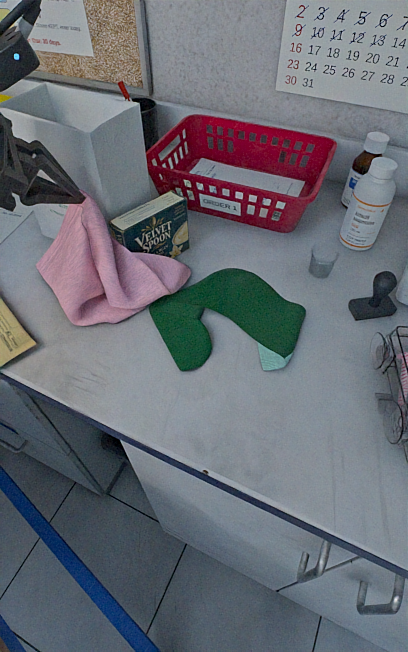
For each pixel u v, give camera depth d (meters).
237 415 0.410
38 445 0.960
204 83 0.697
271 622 0.989
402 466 0.374
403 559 0.323
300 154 0.681
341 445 0.388
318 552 0.483
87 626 0.985
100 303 0.497
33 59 0.318
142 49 0.684
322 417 0.408
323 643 0.960
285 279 0.541
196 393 0.427
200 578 1.053
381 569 0.419
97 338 0.477
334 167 0.687
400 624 0.588
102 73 0.758
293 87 0.632
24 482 1.220
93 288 0.476
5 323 0.468
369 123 0.625
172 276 0.508
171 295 0.506
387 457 0.379
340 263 0.562
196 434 0.397
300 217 0.582
